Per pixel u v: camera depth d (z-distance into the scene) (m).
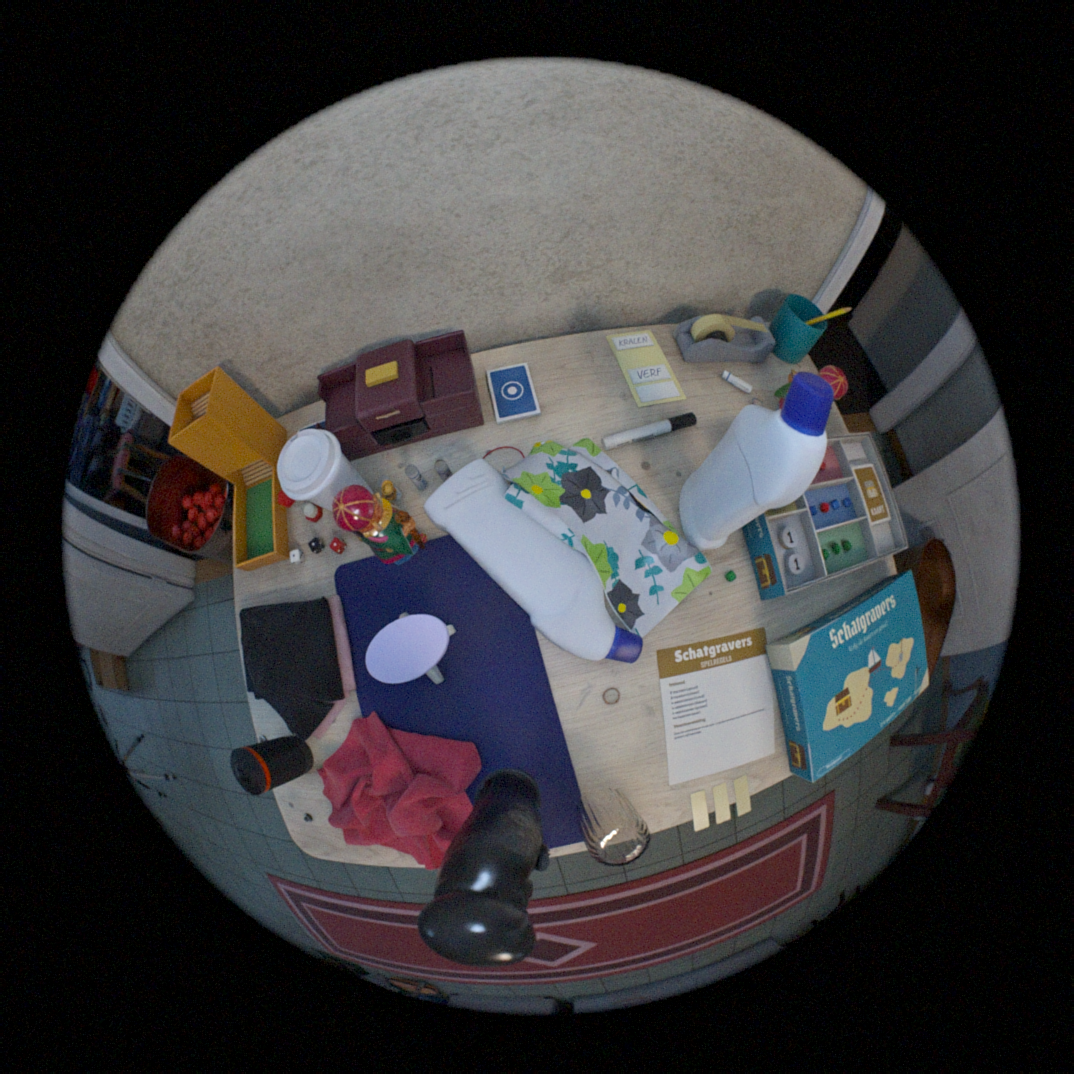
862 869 0.767
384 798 0.370
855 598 0.431
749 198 0.321
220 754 1.042
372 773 0.363
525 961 0.817
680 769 0.400
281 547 0.460
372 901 0.899
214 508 1.220
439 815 0.385
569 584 0.408
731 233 0.391
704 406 0.515
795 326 0.461
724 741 0.405
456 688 0.429
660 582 0.444
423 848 0.350
